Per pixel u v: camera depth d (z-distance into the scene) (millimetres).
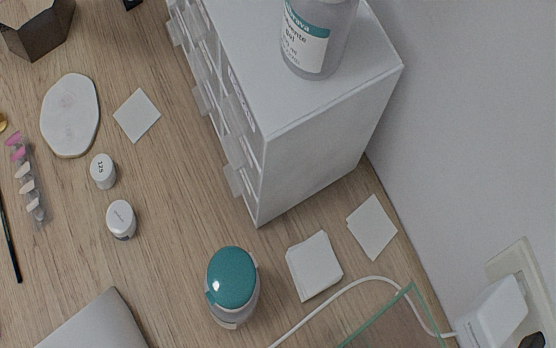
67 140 562
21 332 484
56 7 567
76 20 632
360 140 499
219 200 559
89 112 576
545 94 277
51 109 574
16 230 525
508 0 281
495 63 321
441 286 522
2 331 481
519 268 356
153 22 637
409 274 545
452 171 429
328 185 575
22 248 518
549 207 307
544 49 263
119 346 424
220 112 516
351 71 393
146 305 512
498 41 308
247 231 549
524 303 340
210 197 559
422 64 415
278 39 398
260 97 378
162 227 543
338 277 512
